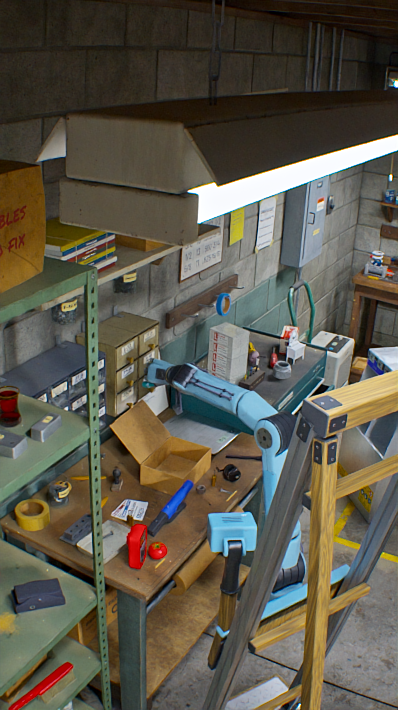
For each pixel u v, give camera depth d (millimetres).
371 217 5053
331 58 3814
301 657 2825
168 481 2424
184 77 2551
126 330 2446
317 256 4488
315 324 4823
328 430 1257
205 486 2501
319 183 3806
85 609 1976
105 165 430
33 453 1633
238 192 494
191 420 2861
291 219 3790
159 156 408
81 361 2208
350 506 3830
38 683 2053
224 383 1996
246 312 3679
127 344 2378
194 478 2489
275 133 482
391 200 4843
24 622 1896
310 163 611
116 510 2339
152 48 2325
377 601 3146
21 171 1391
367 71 4517
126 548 2172
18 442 1615
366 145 758
